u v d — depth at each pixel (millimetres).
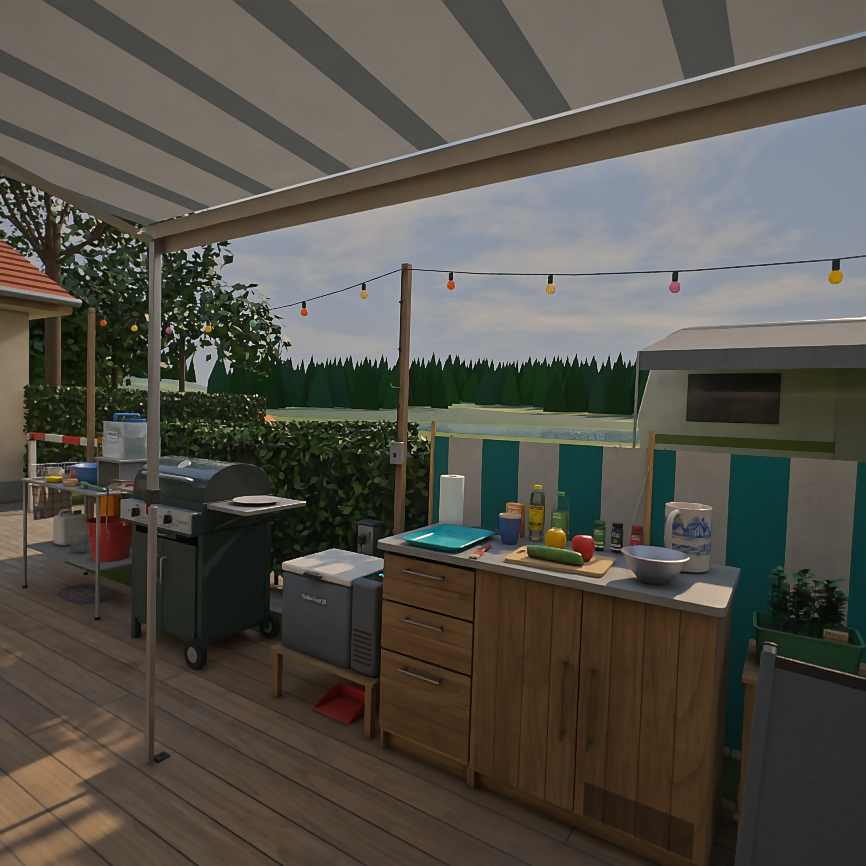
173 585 3044
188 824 1849
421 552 2113
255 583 3232
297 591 2617
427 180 1454
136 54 1091
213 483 2961
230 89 1185
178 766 2142
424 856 1748
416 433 8222
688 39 961
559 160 1263
